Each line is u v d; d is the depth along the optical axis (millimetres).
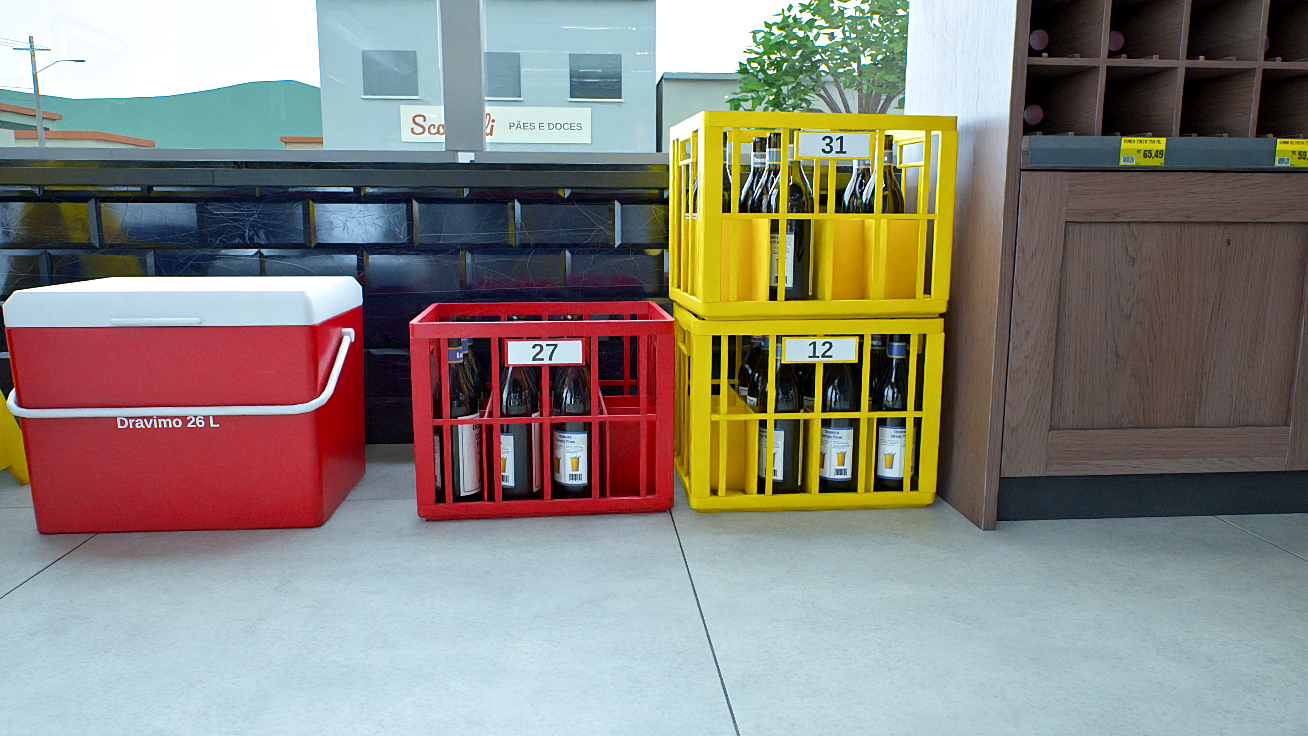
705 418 1385
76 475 1299
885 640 1000
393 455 1751
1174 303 1320
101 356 1271
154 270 1744
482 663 946
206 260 1745
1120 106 1405
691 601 1098
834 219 1456
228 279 1494
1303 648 984
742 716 848
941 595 1118
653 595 1115
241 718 842
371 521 1378
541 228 1789
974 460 1368
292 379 1299
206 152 1831
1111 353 1325
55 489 1300
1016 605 1090
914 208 1602
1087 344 1319
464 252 1788
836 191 1825
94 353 1269
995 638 1005
